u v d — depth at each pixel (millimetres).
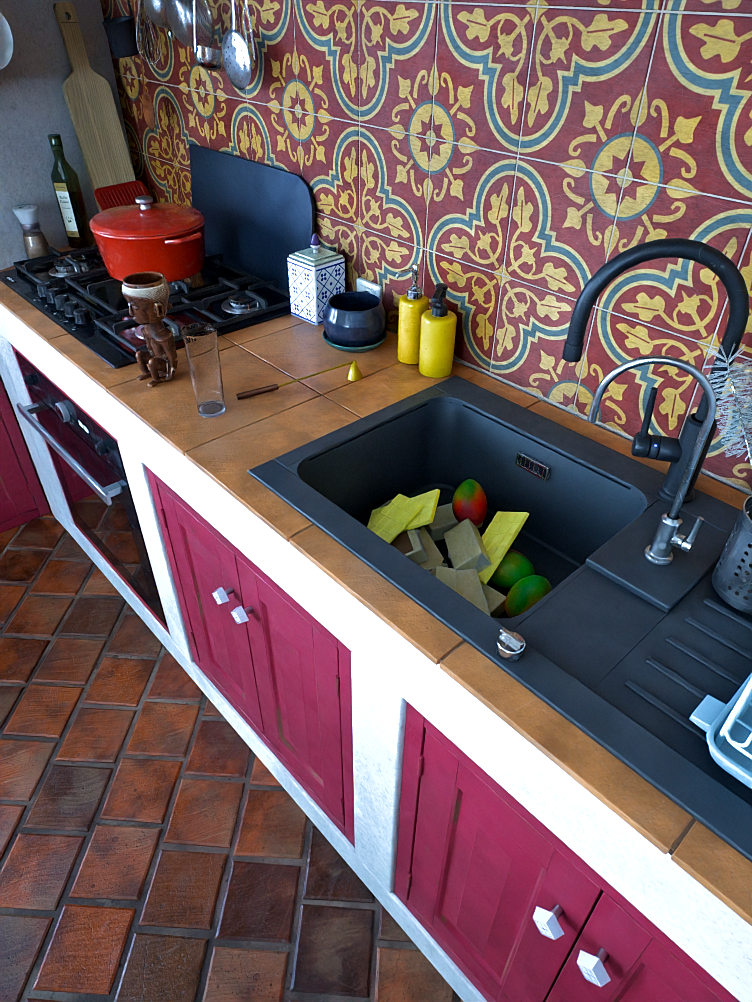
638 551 926
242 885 1394
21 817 1503
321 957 1292
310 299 1502
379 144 1314
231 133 1656
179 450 1129
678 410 1078
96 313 1557
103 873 1407
